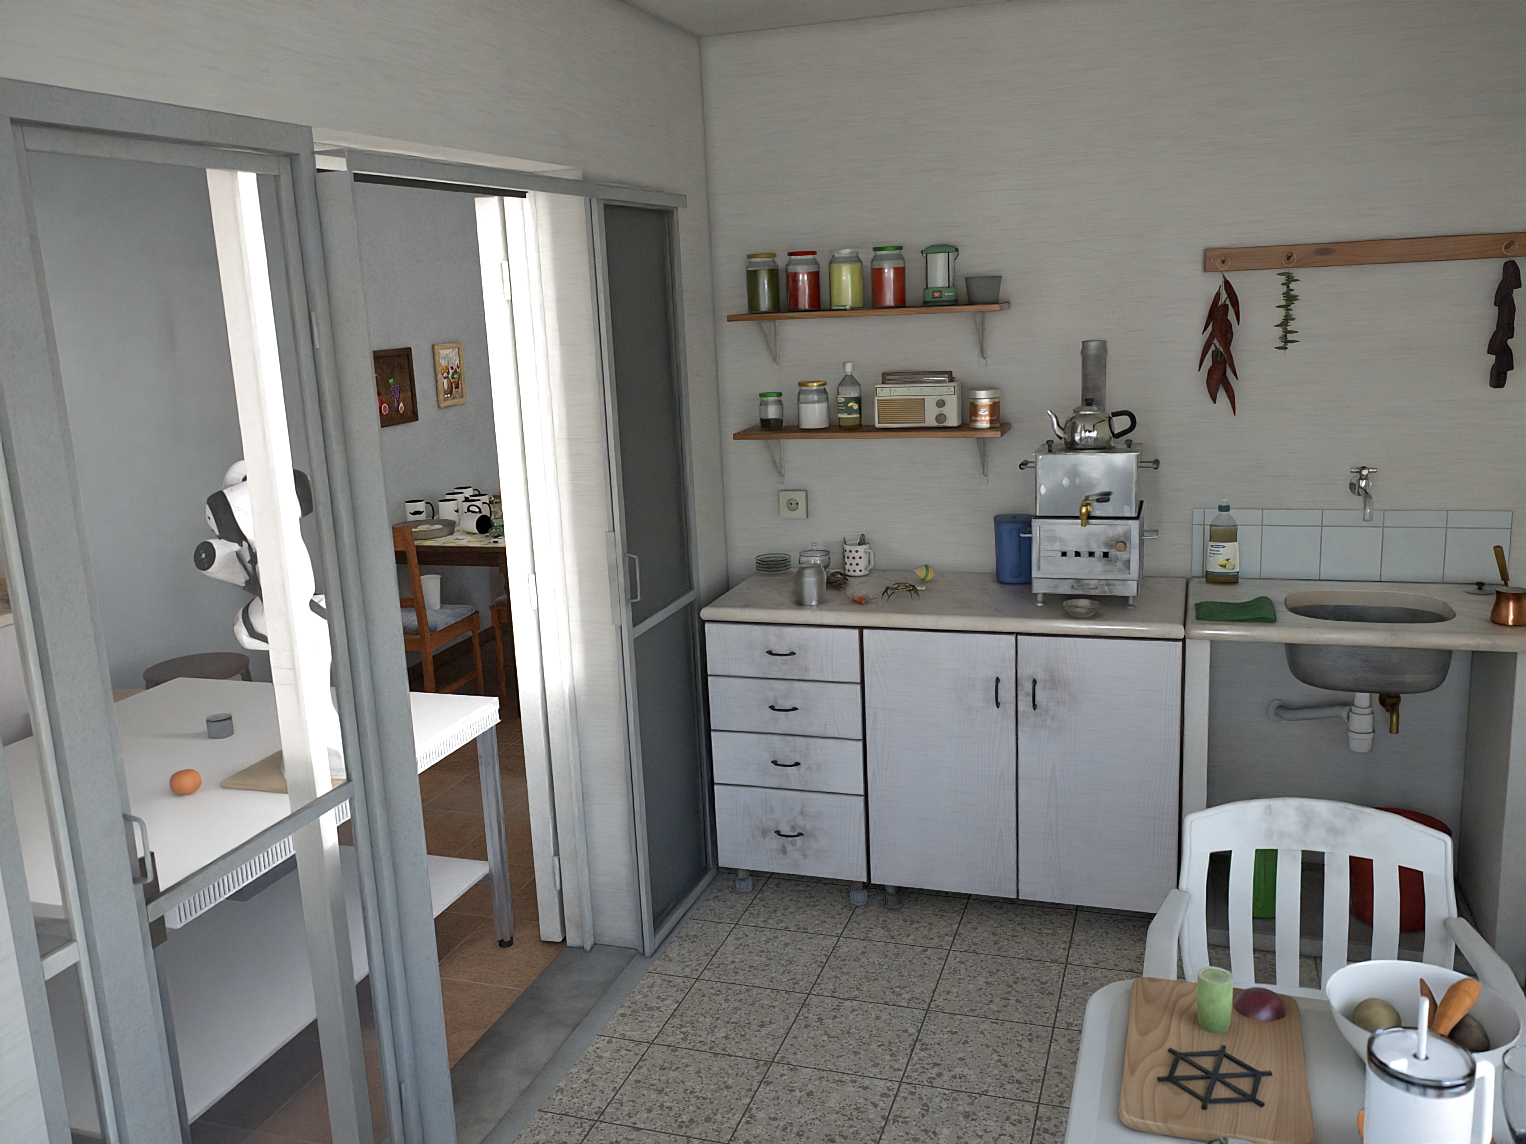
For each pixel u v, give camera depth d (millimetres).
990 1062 2940
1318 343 3435
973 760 3442
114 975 1807
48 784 1722
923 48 3593
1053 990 3222
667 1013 3202
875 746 3523
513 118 2781
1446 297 3319
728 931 3594
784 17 3558
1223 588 3515
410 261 6013
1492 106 3200
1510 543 3392
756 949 3489
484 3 2660
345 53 2237
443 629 5259
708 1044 3062
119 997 1817
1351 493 3488
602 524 3274
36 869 2515
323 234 2186
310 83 2152
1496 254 3250
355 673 2325
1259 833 2328
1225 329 3454
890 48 3621
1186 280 3505
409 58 2415
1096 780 3346
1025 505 3773
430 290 6173
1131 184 3498
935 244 3696
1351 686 3181
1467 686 3499
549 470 3236
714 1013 3192
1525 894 3093
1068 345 3639
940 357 3760
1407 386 3390
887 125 3668
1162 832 3320
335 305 2208
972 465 3798
